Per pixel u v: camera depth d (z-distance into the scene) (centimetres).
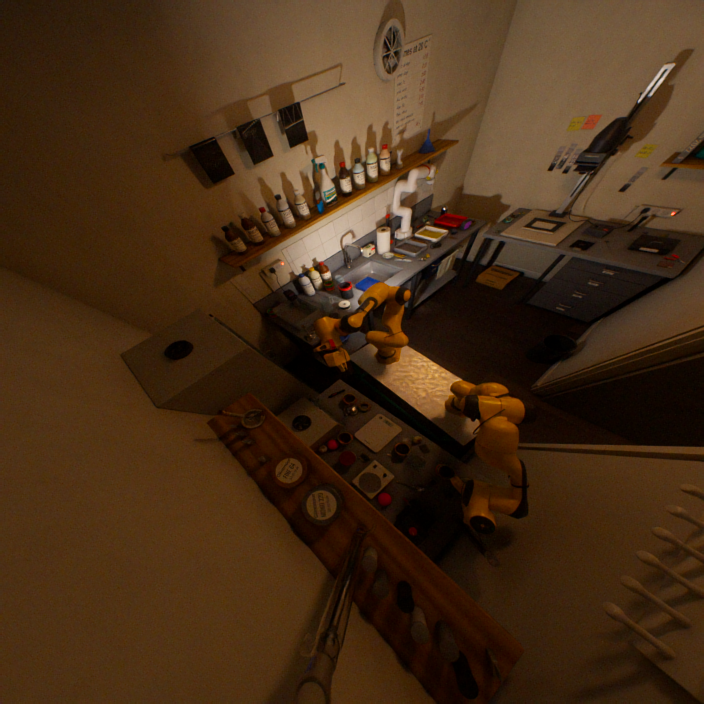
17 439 34.2
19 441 34.2
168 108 81.9
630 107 140.1
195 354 76.2
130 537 32.6
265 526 53.1
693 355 98.1
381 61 109.7
